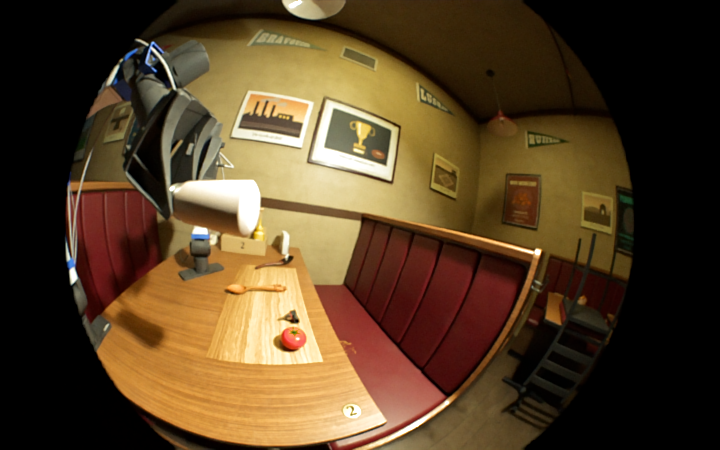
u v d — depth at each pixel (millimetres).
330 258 1251
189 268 465
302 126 990
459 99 1551
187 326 228
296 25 725
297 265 821
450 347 433
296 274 711
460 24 461
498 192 1649
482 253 469
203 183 118
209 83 641
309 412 154
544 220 1039
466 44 666
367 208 1301
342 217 1226
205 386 121
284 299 498
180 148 122
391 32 845
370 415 160
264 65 776
